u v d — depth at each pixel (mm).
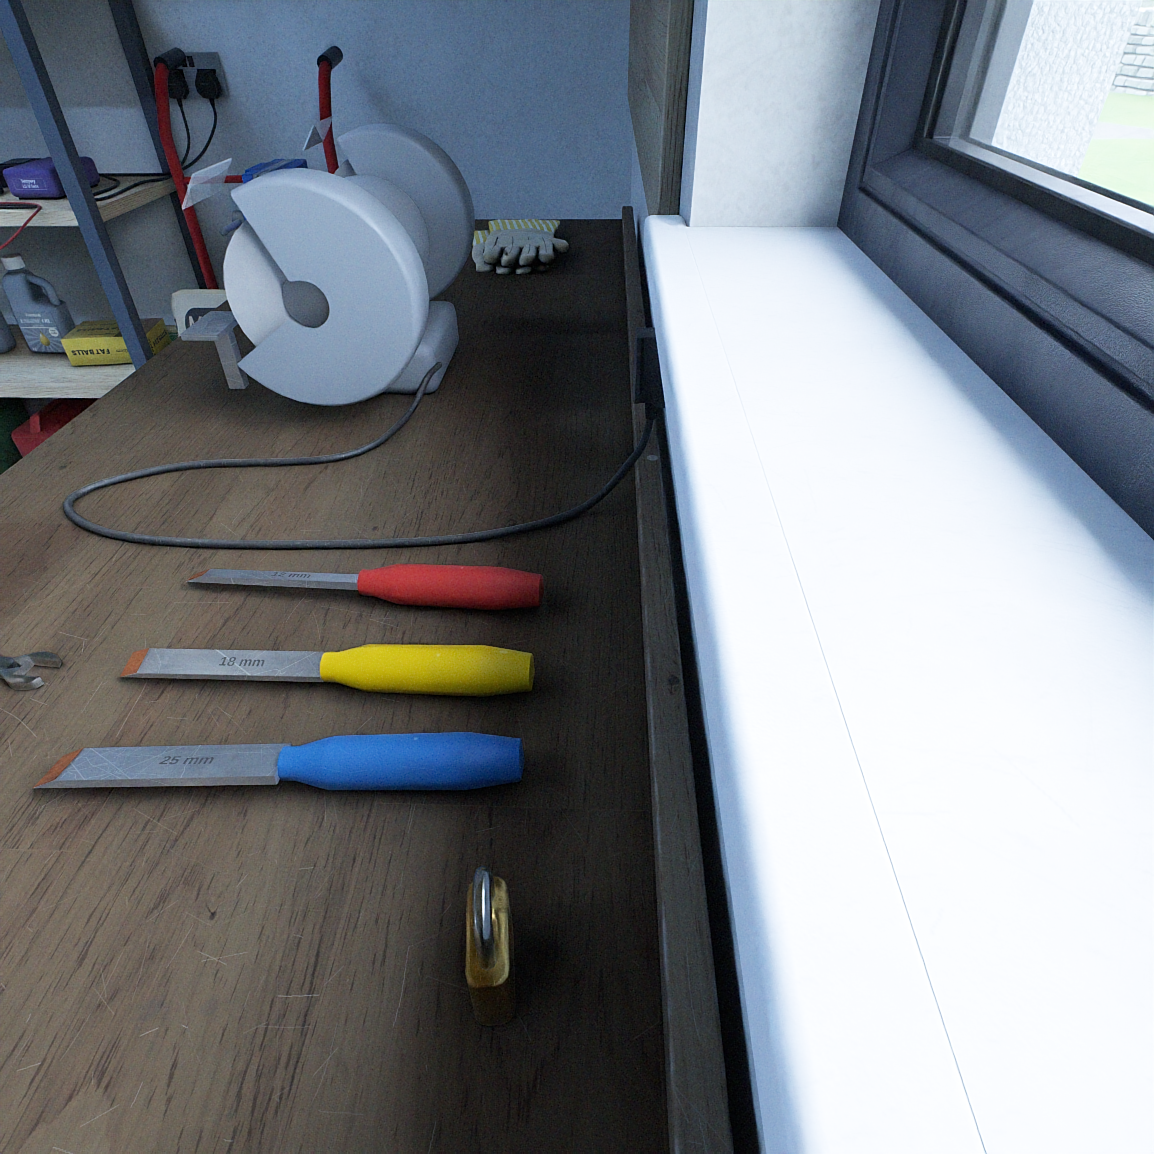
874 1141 100
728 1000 313
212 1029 293
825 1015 113
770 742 154
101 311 2039
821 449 254
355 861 350
